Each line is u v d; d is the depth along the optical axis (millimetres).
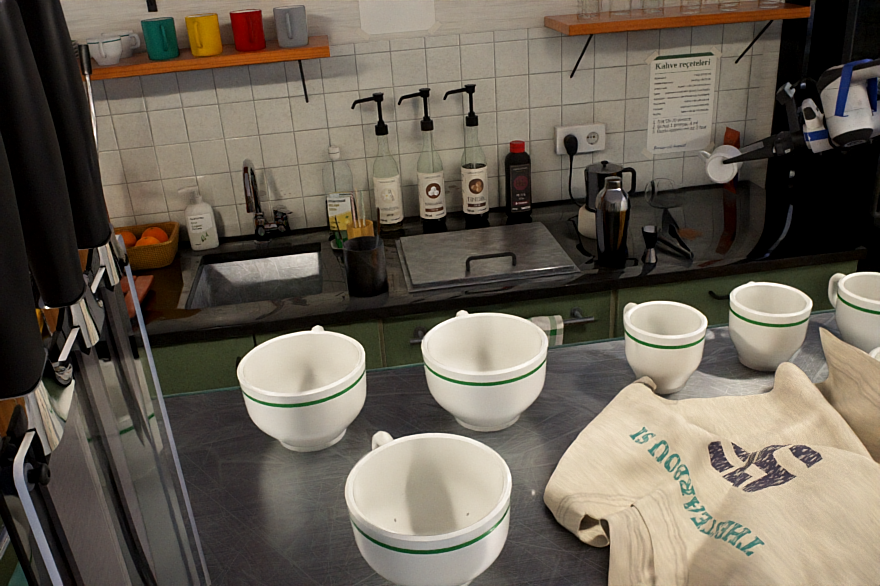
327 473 530
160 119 2197
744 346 599
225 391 635
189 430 587
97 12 2067
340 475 527
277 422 522
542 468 519
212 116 2213
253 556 462
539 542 457
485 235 2185
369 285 1906
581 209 2182
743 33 2320
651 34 2285
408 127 2303
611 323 2009
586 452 504
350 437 566
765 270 1960
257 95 2206
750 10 2069
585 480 487
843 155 2263
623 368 625
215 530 485
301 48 1947
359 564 451
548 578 431
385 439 466
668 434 486
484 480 451
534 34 2240
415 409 593
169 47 1937
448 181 2389
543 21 2237
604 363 634
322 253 2194
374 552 399
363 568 448
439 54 2228
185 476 536
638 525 438
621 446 500
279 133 2259
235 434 578
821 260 1970
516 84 2294
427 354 544
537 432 556
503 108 2318
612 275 1931
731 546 388
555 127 2348
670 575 420
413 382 628
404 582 399
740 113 2425
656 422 504
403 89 2255
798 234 2088
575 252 2078
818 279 2017
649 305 606
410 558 388
